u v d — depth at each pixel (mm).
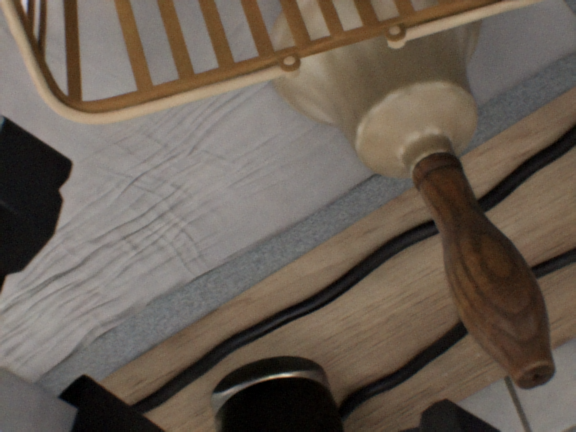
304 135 519
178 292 578
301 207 551
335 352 681
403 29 373
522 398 733
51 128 488
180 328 601
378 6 452
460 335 682
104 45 464
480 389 739
